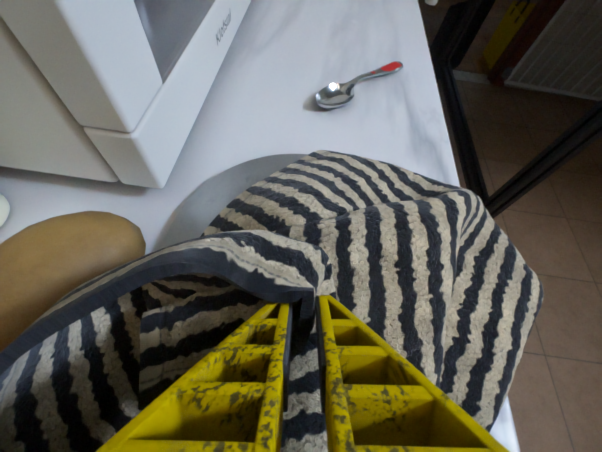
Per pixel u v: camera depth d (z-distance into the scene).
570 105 1.872
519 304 0.152
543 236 1.309
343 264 0.121
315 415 0.101
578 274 1.220
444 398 0.055
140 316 0.141
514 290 0.154
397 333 0.121
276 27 0.334
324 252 0.112
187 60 0.192
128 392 0.126
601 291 1.186
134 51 0.136
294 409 0.104
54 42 0.107
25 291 0.113
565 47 1.685
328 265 0.116
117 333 0.131
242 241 0.092
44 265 0.119
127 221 0.150
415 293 0.122
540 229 1.328
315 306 0.104
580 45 1.667
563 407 0.953
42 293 0.115
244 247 0.091
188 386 0.059
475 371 0.138
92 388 0.118
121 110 0.133
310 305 0.091
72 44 0.107
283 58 0.302
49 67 0.117
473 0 1.371
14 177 0.199
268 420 0.051
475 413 0.131
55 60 0.114
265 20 0.340
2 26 0.107
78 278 0.122
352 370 0.070
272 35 0.324
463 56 1.934
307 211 0.137
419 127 0.261
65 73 0.118
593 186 1.501
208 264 0.079
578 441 0.906
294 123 0.250
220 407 0.058
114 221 0.144
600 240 1.322
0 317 0.110
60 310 0.074
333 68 0.299
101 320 0.125
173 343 0.108
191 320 0.112
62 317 0.072
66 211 0.189
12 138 0.159
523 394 0.963
